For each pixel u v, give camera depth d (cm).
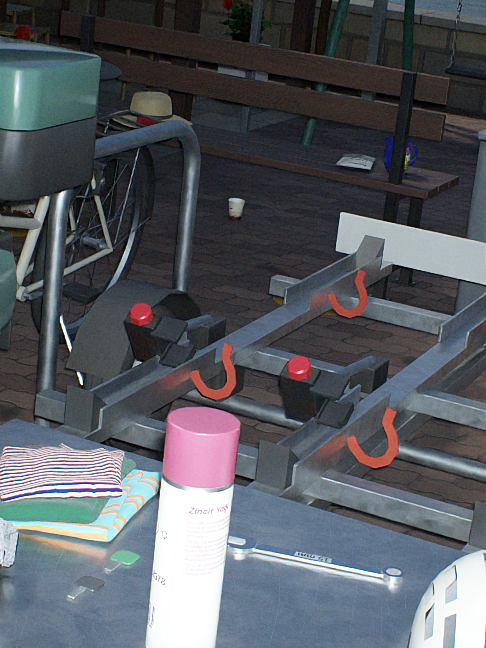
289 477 304.8
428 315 436.7
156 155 769.0
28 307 522.0
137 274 572.0
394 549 168.9
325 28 946.9
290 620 151.5
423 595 146.2
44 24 1107.6
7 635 143.2
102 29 601.9
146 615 149.4
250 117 821.9
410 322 439.5
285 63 572.0
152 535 165.9
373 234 480.6
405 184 560.3
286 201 706.0
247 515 173.1
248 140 606.5
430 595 151.3
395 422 368.8
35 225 439.3
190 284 567.1
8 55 334.3
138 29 595.1
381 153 833.7
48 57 337.4
